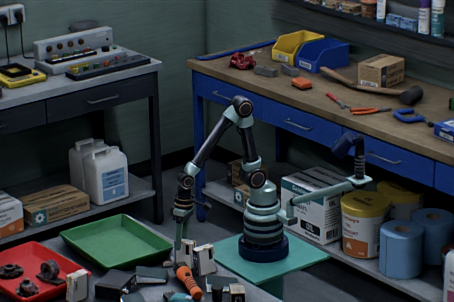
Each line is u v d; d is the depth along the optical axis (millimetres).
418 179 4909
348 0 5875
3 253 4013
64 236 4115
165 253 4023
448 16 5384
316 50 5917
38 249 4063
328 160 6327
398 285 5208
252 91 5645
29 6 6130
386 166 5042
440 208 5754
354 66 5858
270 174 6406
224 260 4079
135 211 6473
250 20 6560
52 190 6054
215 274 3925
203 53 6952
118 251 4090
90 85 5750
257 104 5643
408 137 4932
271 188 4017
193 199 3902
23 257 4059
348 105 5292
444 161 4762
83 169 6104
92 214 6014
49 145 6448
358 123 5110
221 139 7056
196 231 6221
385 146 5017
